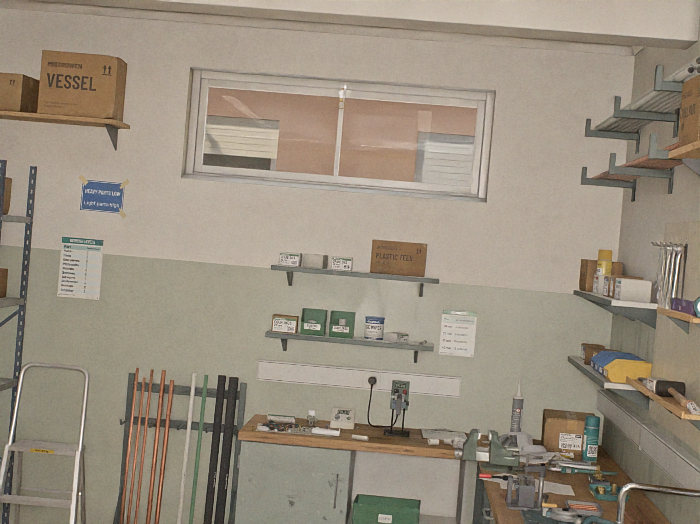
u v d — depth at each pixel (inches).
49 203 258.71
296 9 195.19
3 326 259.43
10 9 258.65
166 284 257.75
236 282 257.07
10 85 247.63
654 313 205.28
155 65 257.37
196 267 257.42
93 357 258.62
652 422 203.50
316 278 256.29
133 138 257.75
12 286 259.25
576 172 253.60
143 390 254.28
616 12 192.89
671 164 193.12
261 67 256.36
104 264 258.31
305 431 239.10
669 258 189.88
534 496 182.95
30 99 252.52
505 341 254.63
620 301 202.71
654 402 196.87
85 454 258.92
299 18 201.64
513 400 248.40
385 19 196.09
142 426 258.30
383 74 255.21
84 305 258.59
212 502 250.79
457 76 254.51
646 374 204.01
